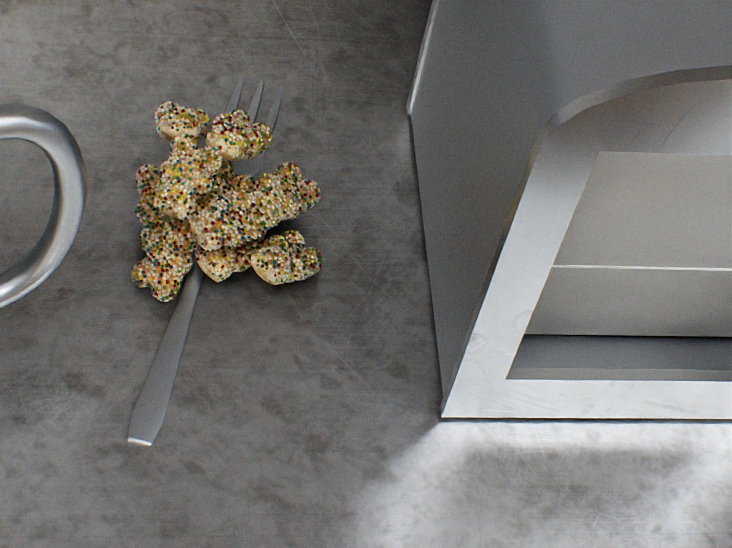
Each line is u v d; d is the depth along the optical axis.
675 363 0.500
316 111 0.542
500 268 0.417
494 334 0.443
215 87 0.541
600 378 0.469
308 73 0.551
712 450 0.489
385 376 0.487
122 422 0.466
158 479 0.457
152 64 0.543
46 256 0.437
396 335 0.496
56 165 0.408
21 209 0.502
